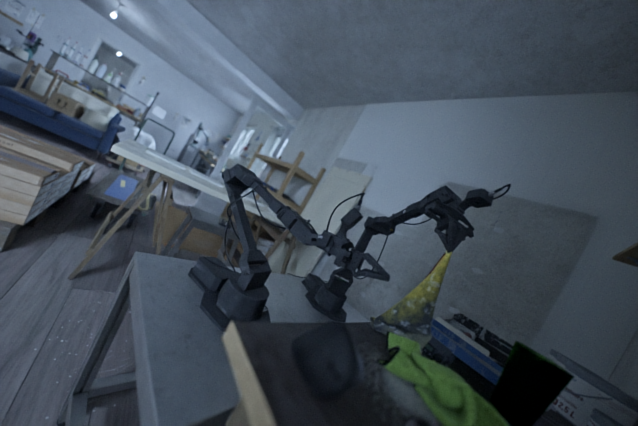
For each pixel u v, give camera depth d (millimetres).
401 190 1850
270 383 207
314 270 2196
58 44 4120
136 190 1506
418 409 280
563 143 1178
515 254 1162
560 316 953
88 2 3949
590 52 1001
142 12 3237
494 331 1102
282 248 2421
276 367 231
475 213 1386
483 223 1332
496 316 1120
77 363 722
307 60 2393
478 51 1319
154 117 5535
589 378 534
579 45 1002
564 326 932
